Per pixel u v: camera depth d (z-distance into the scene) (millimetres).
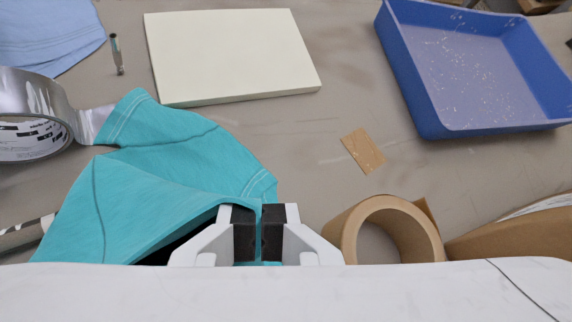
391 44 398
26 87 200
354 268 83
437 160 371
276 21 366
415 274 81
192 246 99
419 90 362
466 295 74
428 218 277
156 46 305
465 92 436
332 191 314
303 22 396
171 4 347
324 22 407
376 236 308
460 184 368
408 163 356
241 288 74
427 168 362
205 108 308
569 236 217
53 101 212
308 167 316
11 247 207
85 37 297
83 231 201
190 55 313
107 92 285
